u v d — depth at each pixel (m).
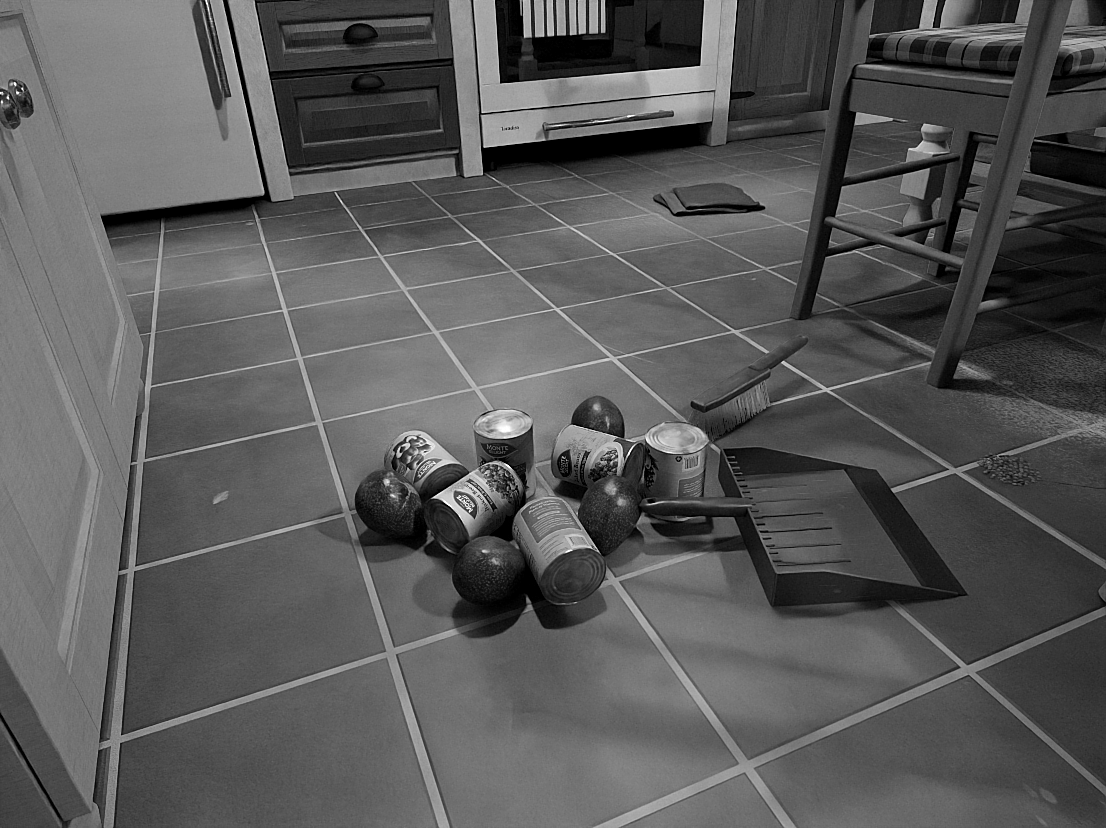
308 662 0.783
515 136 2.594
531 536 0.845
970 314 1.180
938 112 1.159
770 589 0.825
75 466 0.712
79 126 2.053
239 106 2.176
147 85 2.070
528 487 1.003
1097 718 0.695
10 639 0.480
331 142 2.389
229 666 0.782
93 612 0.660
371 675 0.766
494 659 0.778
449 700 0.736
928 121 1.177
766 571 0.836
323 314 1.591
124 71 2.036
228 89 2.096
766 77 2.865
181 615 0.847
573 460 0.988
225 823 0.636
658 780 0.657
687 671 0.757
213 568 0.913
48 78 0.998
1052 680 0.733
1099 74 1.083
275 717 0.726
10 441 0.564
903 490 1.001
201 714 0.734
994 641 0.777
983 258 1.135
